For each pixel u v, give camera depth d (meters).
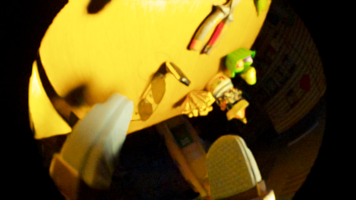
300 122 1.207
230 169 0.051
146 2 0.077
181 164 0.646
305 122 0.867
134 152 4.096
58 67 0.055
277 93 1.308
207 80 0.343
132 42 0.123
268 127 3.703
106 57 0.116
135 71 0.172
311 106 0.452
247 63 0.261
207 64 0.266
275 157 1.386
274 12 0.448
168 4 0.092
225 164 0.058
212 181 0.058
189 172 0.616
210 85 0.351
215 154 0.072
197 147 0.746
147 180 3.827
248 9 0.123
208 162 0.075
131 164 3.667
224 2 0.106
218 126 1.904
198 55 0.220
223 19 0.138
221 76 0.337
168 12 0.105
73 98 0.116
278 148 1.640
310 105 0.483
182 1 0.094
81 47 0.072
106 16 0.064
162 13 0.103
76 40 0.058
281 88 1.189
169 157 4.841
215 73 0.330
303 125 0.920
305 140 0.568
